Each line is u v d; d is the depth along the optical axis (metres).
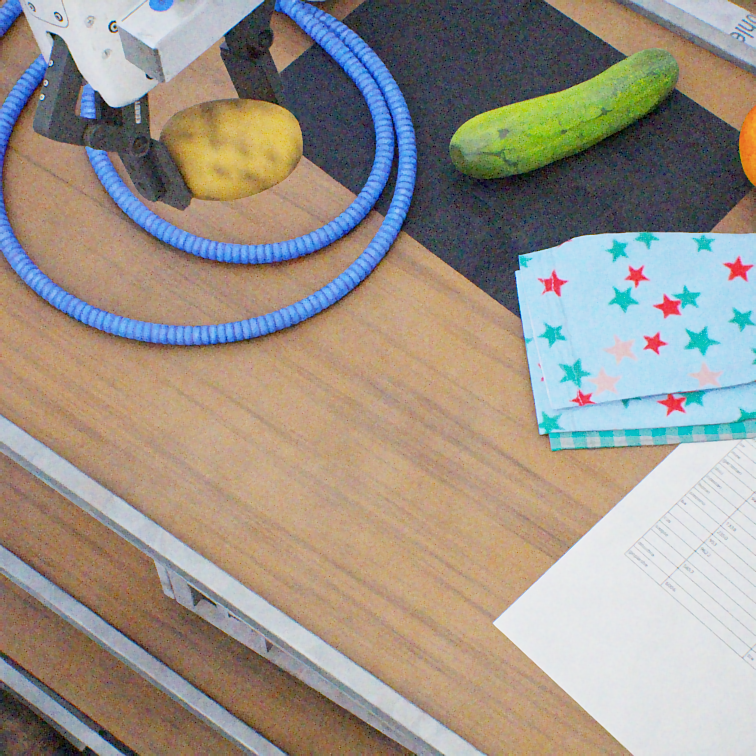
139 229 1.114
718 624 0.980
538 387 1.049
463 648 0.975
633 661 0.970
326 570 0.998
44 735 1.581
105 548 1.353
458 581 0.994
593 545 1.004
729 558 0.999
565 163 1.136
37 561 1.348
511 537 1.007
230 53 0.854
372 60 1.163
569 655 0.972
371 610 0.986
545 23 1.193
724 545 1.003
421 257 1.101
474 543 1.006
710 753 0.944
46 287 1.079
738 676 0.965
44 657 1.642
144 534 1.001
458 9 1.199
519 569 0.997
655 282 1.080
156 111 1.159
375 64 1.161
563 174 1.131
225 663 1.306
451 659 0.972
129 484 1.026
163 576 1.282
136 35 0.724
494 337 1.072
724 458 1.030
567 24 1.192
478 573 0.996
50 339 1.075
